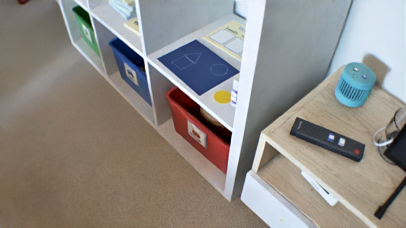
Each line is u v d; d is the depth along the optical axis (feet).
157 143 4.029
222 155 3.346
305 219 2.452
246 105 2.233
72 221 3.333
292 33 2.004
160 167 3.810
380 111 2.467
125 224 3.344
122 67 4.256
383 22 2.326
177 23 3.133
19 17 6.016
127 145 4.002
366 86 2.278
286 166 2.756
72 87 4.647
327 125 2.370
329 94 2.576
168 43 3.229
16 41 5.455
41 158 3.843
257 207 2.950
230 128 2.605
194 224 3.366
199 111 4.194
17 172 3.694
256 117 2.462
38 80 4.753
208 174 3.630
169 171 3.778
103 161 3.846
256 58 1.881
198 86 2.861
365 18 2.444
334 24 2.431
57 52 5.189
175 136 3.960
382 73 2.602
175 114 3.651
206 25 3.460
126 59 3.882
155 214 3.430
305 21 2.029
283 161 2.788
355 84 2.298
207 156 3.687
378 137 2.298
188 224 3.365
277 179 2.675
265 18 1.670
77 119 4.257
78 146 3.977
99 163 3.826
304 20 2.009
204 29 3.421
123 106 4.412
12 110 4.352
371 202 1.957
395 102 2.536
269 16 1.685
